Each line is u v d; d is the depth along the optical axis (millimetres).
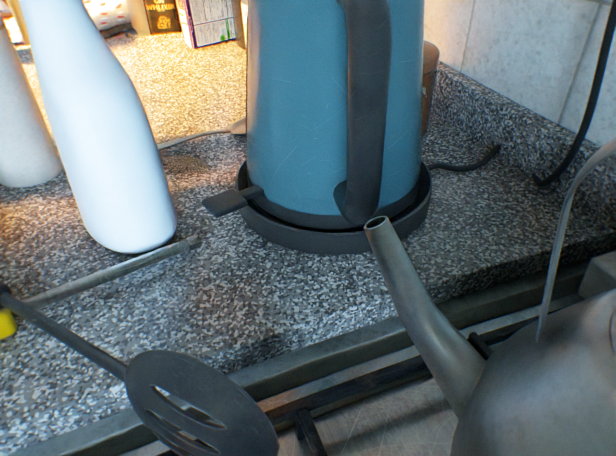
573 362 199
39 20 340
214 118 613
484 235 423
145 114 373
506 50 519
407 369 328
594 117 444
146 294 374
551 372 206
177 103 648
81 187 380
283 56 342
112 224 387
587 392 189
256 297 368
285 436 329
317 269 392
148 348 334
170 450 288
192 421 253
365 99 278
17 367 327
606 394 184
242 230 433
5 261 407
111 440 337
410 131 387
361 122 286
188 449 261
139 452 315
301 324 347
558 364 205
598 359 193
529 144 485
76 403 307
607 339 198
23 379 320
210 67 751
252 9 353
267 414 303
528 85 502
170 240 424
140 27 978
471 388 253
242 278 385
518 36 501
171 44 832
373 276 384
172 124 600
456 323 419
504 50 521
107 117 346
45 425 307
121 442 342
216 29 822
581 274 447
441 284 382
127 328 348
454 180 492
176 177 505
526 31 491
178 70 741
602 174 421
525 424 207
